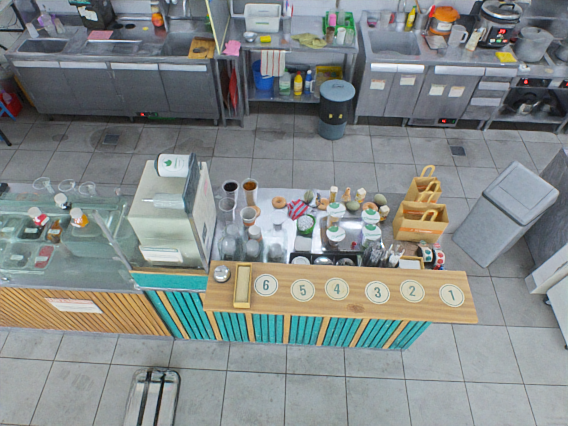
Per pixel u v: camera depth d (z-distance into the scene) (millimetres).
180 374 2518
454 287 1735
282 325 2323
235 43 3407
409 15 3624
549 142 3893
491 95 3605
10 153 3743
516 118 3854
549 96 4082
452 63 3353
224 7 3537
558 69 3467
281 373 2530
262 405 2410
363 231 1984
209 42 3468
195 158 1658
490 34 3358
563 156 2613
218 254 2038
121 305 2139
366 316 1652
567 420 2361
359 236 2110
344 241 2090
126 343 2637
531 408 2405
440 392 2461
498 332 2700
